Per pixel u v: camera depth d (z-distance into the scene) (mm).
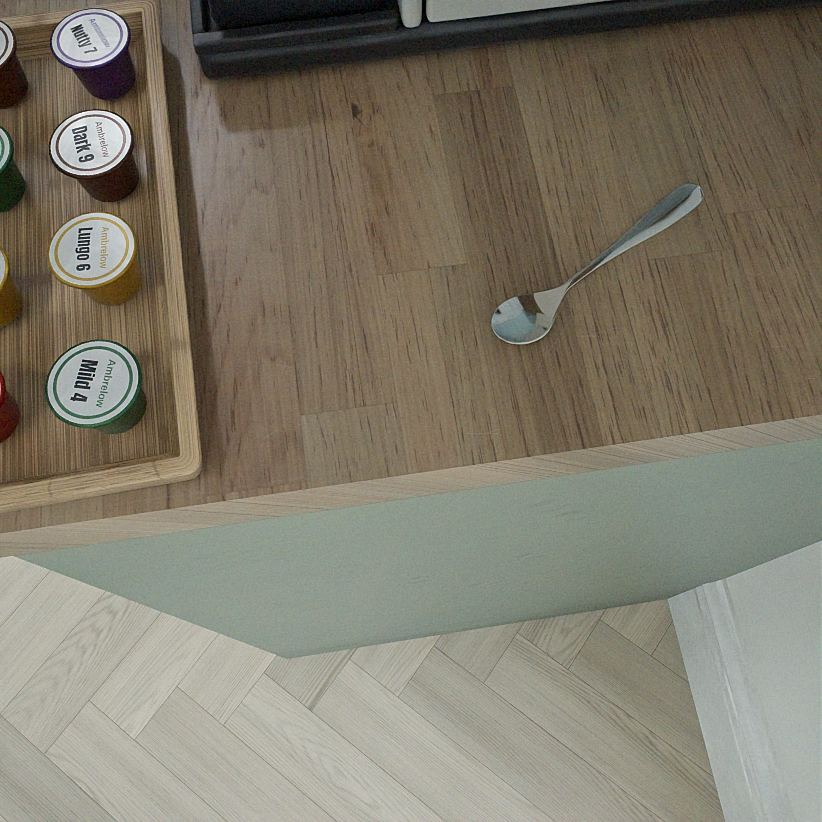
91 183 347
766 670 949
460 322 354
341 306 357
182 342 326
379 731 1135
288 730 1134
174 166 383
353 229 371
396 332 352
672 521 541
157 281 351
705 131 393
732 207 377
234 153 386
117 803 1099
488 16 388
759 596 940
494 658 1172
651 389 343
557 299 355
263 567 472
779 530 668
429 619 933
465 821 1095
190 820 1093
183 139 389
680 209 374
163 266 351
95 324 344
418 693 1153
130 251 323
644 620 1193
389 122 393
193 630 1183
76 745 1125
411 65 406
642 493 438
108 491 313
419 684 1158
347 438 334
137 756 1121
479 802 1103
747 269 365
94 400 300
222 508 335
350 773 1115
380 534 434
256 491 326
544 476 368
